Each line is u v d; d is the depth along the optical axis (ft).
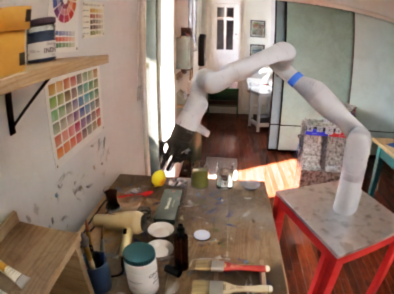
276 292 2.399
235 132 16.515
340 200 3.362
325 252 2.904
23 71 1.278
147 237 3.170
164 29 8.835
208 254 2.932
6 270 1.376
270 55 3.227
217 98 20.238
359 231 3.020
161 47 9.045
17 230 1.900
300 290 5.822
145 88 5.970
